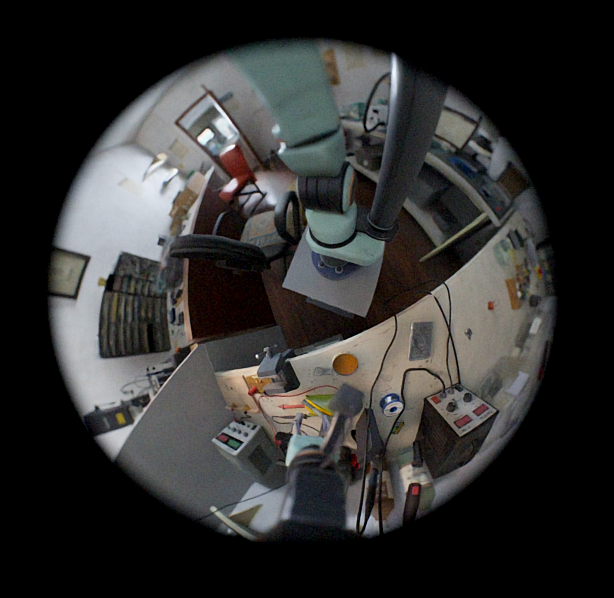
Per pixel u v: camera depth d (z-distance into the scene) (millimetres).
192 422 166
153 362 455
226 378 331
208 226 694
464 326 137
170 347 604
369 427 132
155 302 647
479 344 102
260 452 180
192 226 569
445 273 657
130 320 343
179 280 608
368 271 365
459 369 120
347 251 217
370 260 204
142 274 519
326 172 88
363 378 215
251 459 140
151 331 548
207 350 399
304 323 1039
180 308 547
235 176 1161
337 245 223
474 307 128
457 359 127
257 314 917
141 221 545
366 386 209
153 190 626
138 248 540
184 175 1224
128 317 334
